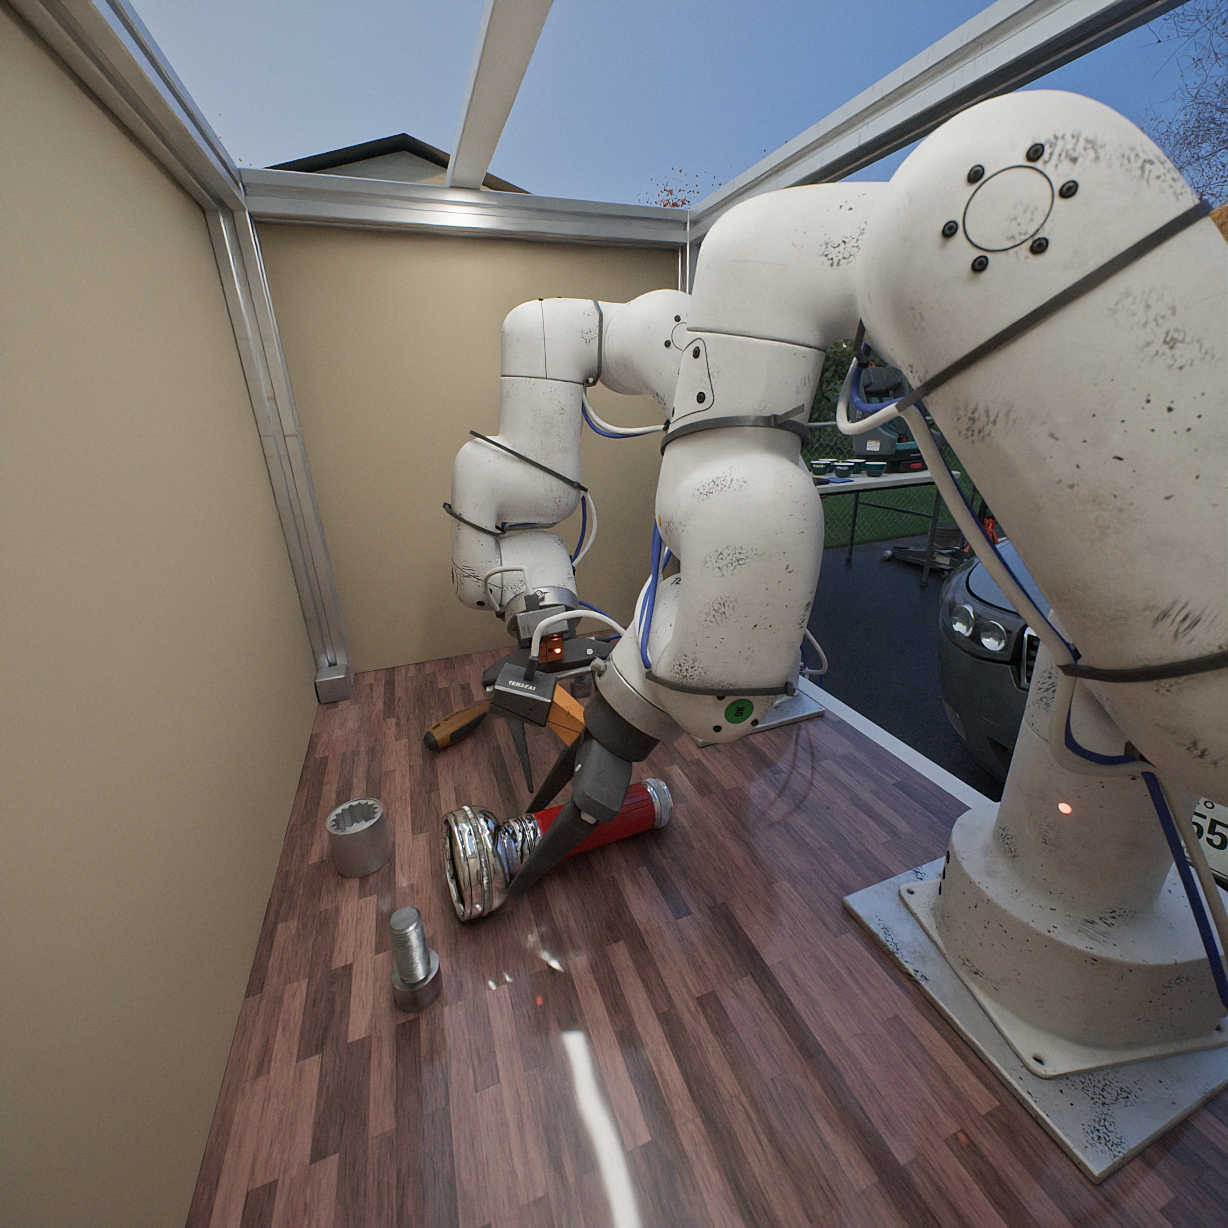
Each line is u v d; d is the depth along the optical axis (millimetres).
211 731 383
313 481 715
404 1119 302
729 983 367
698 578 289
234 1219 267
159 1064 265
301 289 648
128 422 336
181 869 314
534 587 538
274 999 366
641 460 866
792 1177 275
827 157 506
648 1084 314
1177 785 273
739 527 275
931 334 178
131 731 286
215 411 503
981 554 213
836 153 496
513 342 490
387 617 803
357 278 664
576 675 535
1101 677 196
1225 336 150
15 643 216
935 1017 343
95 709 259
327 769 598
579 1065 324
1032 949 311
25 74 287
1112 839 290
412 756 616
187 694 356
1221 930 257
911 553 4107
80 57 324
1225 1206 261
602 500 864
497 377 754
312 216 601
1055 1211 261
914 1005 351
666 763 591
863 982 365
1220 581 163
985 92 397
